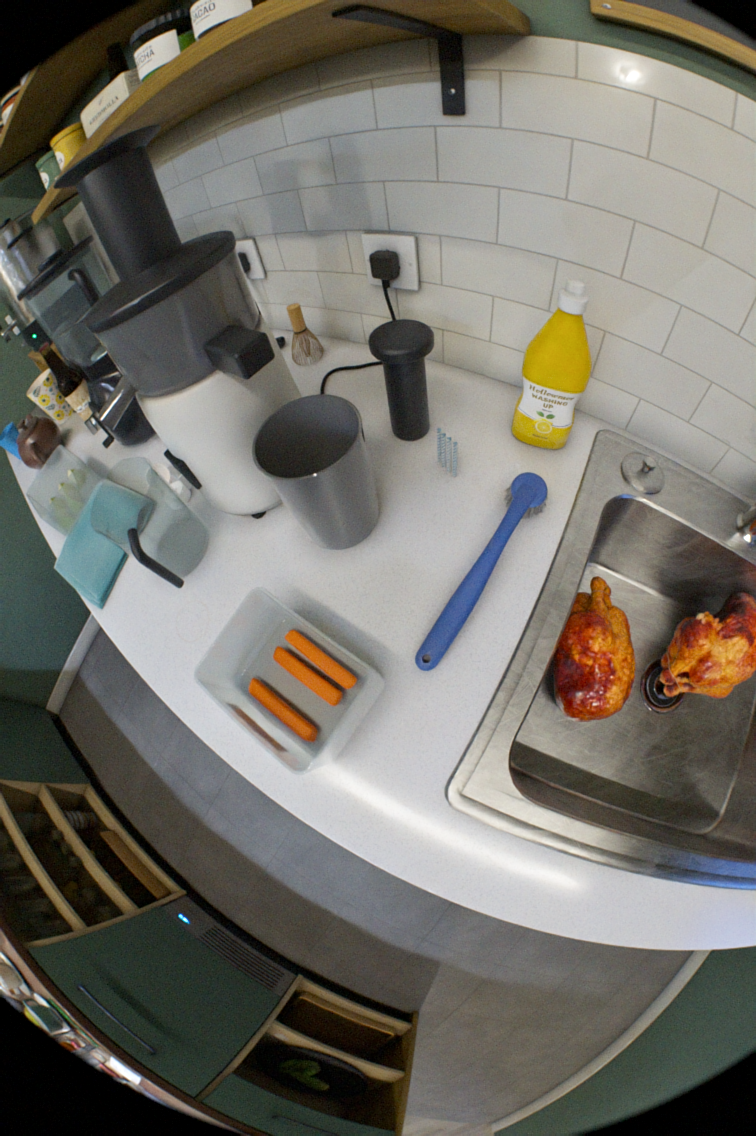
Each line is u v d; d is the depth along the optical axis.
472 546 0.406
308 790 0.302
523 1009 0.555
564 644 0.409
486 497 0.432
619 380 0.410
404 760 0.313
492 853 0.265
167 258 0.196
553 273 0.337
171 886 0.762
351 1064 0.266
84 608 1.246
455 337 0.494
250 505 0.414
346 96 0.203
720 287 0.230
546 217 0.280
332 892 0.874
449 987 0.654
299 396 0.401
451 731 0.323
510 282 0.376
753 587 0.390
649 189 0.191
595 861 0.244
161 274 0.189
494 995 0.615
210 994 0.356
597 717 0.376
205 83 0.117
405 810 0.291
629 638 0.401
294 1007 0.530
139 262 0.182
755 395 0.294
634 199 0.210
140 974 0.281
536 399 0.396
